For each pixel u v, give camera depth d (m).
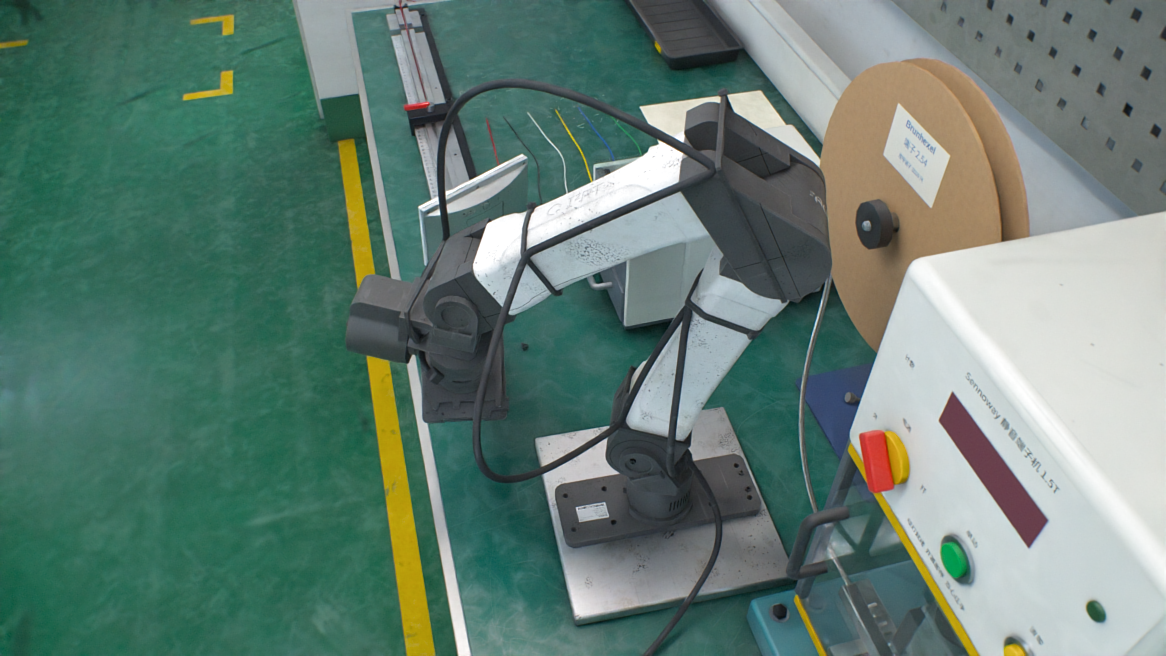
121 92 3.011
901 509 0.562
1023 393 0.433
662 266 1.017
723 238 0.588
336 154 2.734
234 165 2.700
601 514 0.874
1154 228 0.517
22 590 1.711
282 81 3.047
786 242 0.582
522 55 1.571
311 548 1.767
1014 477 0.444
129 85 3.043
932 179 0.625
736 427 0.981
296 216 2.519
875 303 0.733
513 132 1.399
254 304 2.266
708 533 0.870
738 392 1.016
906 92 0.636
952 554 0.502
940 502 0.516
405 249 1.202
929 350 0.498
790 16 1.576
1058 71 0.915
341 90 2.674
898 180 0.667
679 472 0.763
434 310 0.688
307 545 1.772
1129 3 0.817
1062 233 0.516
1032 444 0.427
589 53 1.573
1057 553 0.424
